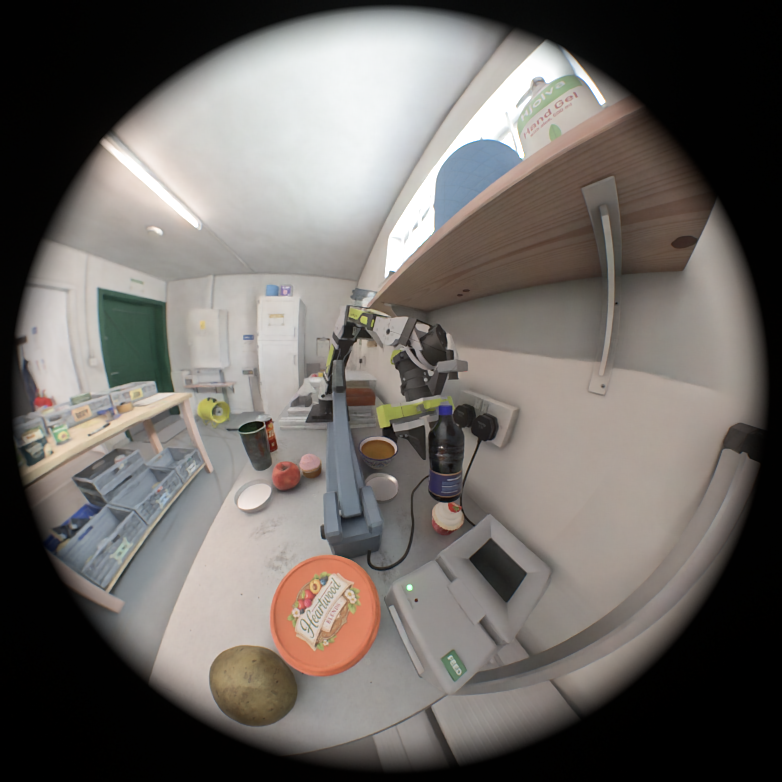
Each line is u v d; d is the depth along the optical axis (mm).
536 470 206
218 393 1922
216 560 105
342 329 433
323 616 62
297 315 1787
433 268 234
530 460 220
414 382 256
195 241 680
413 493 335
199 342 1456
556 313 173
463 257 184
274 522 211
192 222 445
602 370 111
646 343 62
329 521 160
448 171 125
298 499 278
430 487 224
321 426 593
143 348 928
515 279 200
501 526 144
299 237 1137
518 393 254
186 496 620
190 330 1341
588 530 99
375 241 1300
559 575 105
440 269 234
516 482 240
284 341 1815
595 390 127
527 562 91
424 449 237
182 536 375
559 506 153
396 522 261
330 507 181
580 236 68
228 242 901
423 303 444
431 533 237
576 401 155
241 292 1696
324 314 2330
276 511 235
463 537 138
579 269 109
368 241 1302
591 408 133
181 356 1477
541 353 207
